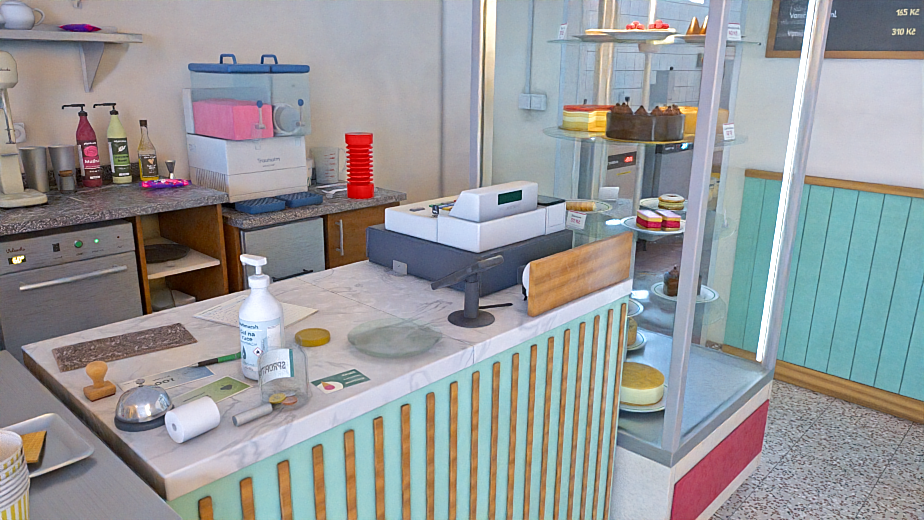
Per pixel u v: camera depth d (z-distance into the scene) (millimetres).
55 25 2724
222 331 1362
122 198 2594
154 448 954
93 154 2775
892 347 2875
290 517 1063
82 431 994
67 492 856
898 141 2725
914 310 2793
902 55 2644
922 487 2426
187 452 946
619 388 1821
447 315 1466
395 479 1236
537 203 1837
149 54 3013
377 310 1488
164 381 1148
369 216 3342
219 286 2896
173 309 1475
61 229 2409
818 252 2999
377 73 3950
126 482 877
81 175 2794
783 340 3180
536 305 1460
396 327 1396
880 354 2916
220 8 3202
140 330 1360
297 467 1062
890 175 2767
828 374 3070
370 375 1184
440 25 4230
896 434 2773
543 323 1473
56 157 2681
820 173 2943
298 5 3494
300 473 1069
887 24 2664
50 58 2740
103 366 1080
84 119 2744
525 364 1468
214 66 2841
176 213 3039
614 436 1842
